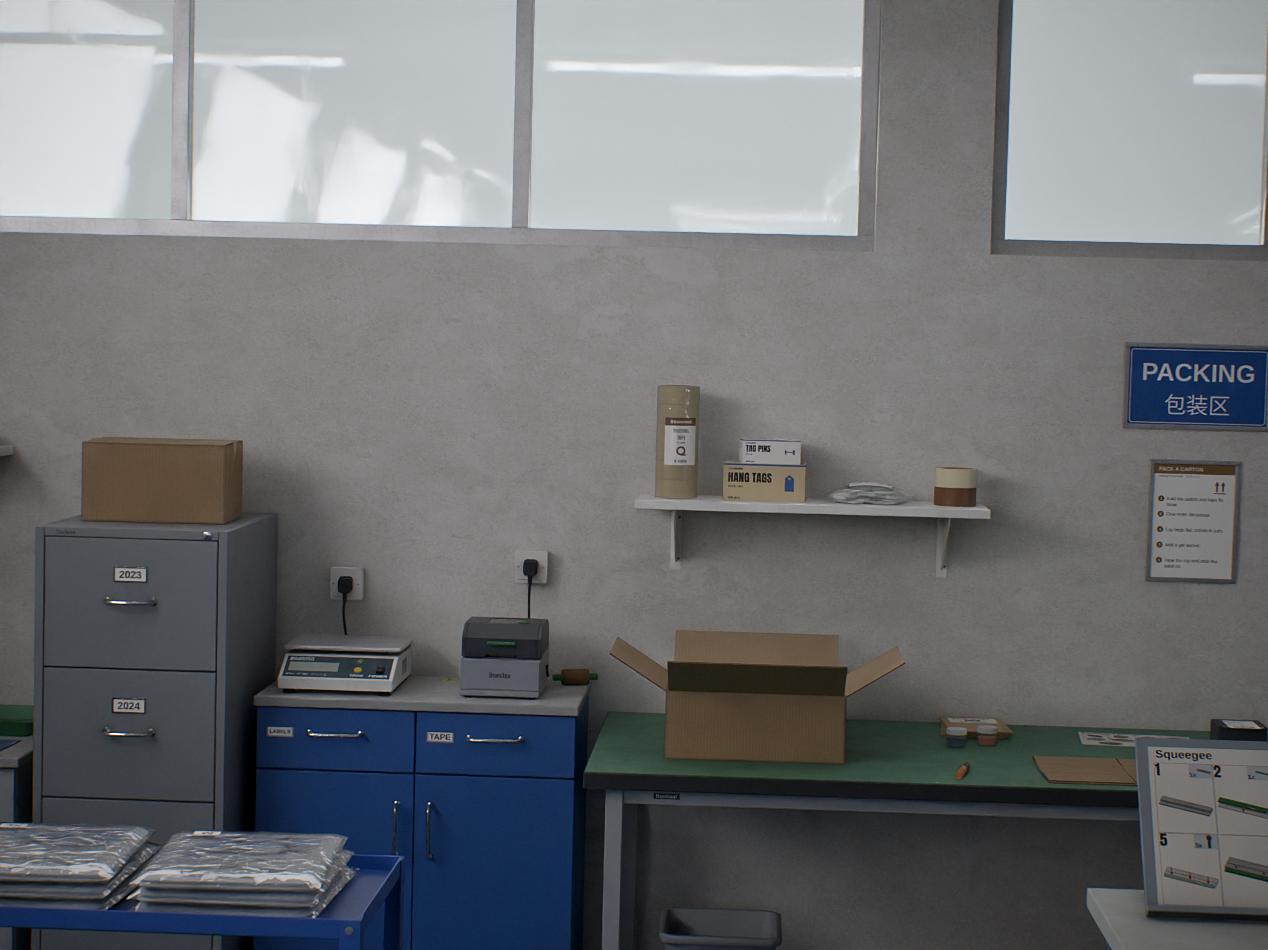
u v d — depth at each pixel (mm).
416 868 6054
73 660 5891
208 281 6460
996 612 6405
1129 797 5496
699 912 6207
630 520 6440
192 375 6477
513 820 6034
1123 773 5666
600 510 6443
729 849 6479
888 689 6432
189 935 5917
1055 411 6366
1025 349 6361
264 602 6321
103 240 6468
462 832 6042
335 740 6045
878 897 6466
